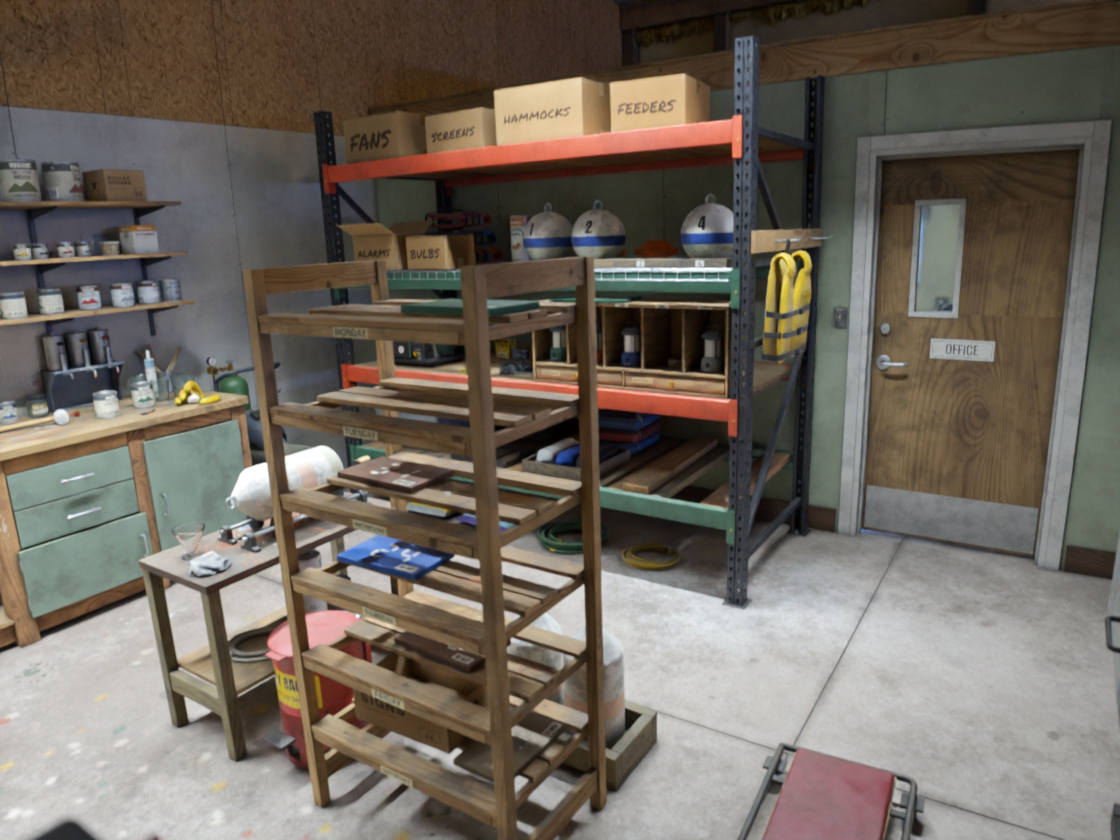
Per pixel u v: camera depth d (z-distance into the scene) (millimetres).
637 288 3466
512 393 2111
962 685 2851
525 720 2240
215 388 4492
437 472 2183
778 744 2572
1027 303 3659
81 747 2649
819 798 2148
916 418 4058
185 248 4520
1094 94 3269
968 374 3873
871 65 3731
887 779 2209
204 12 4447
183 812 2332
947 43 3532
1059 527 3703
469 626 1847
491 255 5260
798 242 3631
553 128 3650
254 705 2888
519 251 4452
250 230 4875
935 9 6903
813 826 2045
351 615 2660
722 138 3108
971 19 3458
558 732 2184
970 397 3890
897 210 3890
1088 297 3437
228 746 2567
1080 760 2408
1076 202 3424
